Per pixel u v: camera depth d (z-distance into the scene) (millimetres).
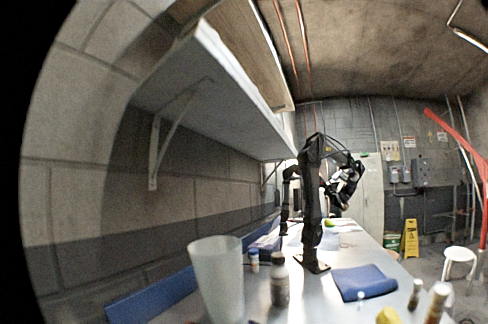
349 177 674
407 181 2139
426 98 1949
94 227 133
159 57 248
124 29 118
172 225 336
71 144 82
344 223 1154
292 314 289
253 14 317
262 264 556
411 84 1752
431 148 2007
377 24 954
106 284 133
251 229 807
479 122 1026
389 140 2328
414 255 1774
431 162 2019
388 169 2348
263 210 994
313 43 1445
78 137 95
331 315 267
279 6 951
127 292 175
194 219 420
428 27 632
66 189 77
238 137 535
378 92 2273
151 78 167
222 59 193
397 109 2238
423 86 1663
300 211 1700
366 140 2474
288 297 318
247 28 370
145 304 199
